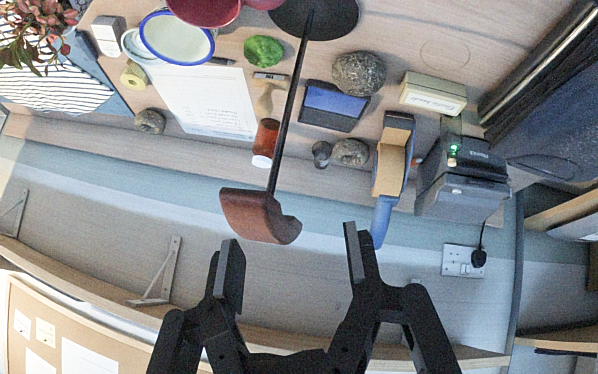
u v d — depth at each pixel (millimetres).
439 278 794
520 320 760
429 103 459
